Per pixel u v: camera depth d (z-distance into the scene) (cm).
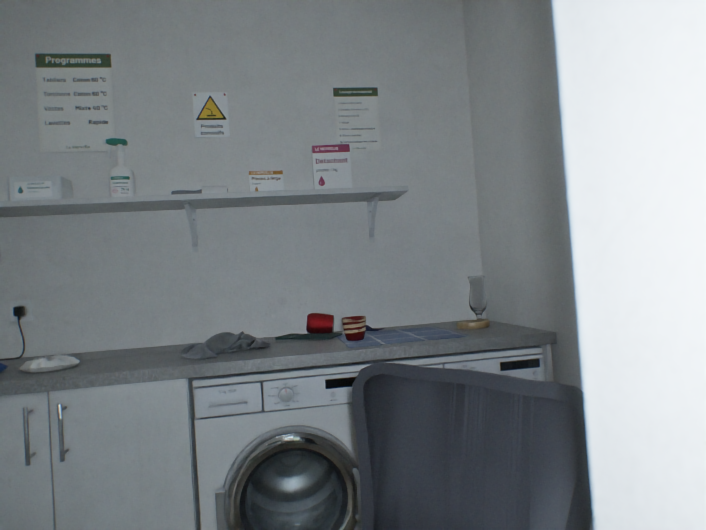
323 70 223.0
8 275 200.0
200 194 189.2
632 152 22.1
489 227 220.4
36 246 202.0
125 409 150.5
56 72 205.1
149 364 156.8
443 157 230.2
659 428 21.5
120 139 195.6
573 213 26.7
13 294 200.0
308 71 221.9
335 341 183.2
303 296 217.9
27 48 204.2
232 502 152.1
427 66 230.6
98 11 209.1
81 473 147.9
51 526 146.2
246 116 217.0
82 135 205.8
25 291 200.8
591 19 24.2
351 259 221.8
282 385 160.0
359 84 225.3
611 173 23.5
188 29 214.5
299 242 218.5
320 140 221.6
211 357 162.0
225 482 157.1
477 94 224.0
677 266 20.0
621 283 23.3
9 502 144.7
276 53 220.0
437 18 232.3
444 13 232.9
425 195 228.2
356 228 222.7
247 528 154.0
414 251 226.4
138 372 147.7
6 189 201.1
